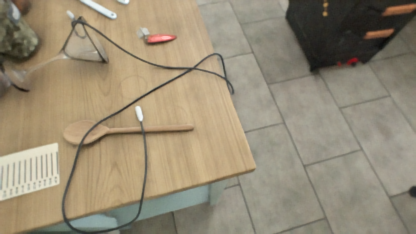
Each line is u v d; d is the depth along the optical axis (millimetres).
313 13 1480
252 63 1701
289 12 1800
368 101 1580
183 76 542
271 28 1848
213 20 1879
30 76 539
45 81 534
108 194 431
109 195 430
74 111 502
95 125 468
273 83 1632
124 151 466
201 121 494
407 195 1323
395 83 1642
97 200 427
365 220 1265
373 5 1173
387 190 1333
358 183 1348
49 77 539
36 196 428
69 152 464
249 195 1317
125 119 495
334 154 1420
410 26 1877
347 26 1280
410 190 1318
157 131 478
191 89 527
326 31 1385
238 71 1670
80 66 552
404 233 1239
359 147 1440
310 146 1440
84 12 628
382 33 1292
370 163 1400
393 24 1336
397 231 1243
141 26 607
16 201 424
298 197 1314
